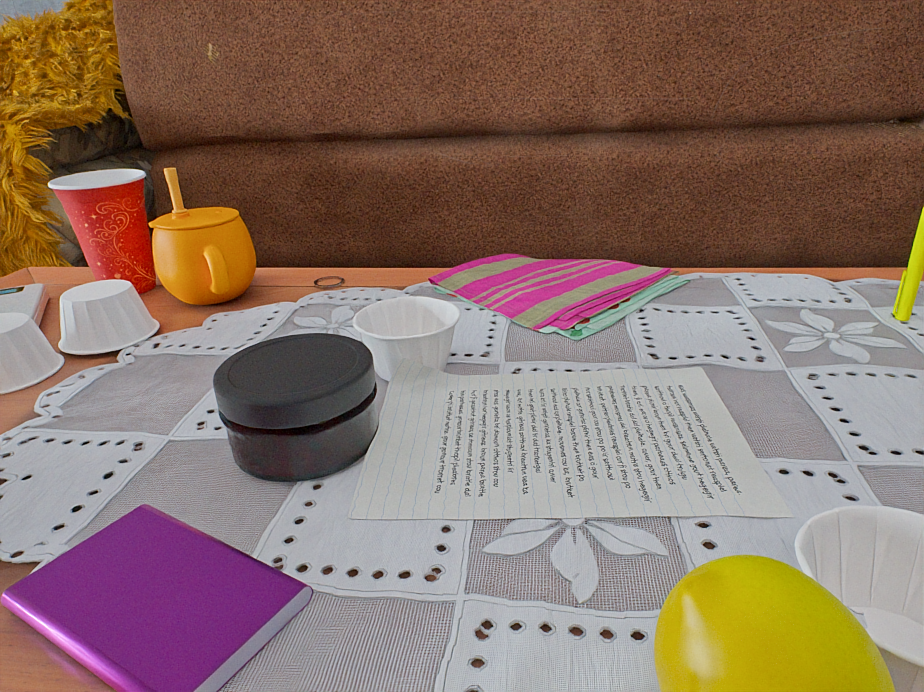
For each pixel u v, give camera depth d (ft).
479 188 2.975
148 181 3.558
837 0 2.533
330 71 2.883
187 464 1.181
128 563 0.917
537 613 0.840
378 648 0.804
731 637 0.551
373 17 2.791
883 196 2.782
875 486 1.061
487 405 1.330
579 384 1.390
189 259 1.825
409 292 1.969
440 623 0.835
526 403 1.330
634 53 2.688
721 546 0.937
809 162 2.753
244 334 1.721
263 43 2.895
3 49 3.304
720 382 1.394
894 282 1.854
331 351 1.201
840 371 1.382
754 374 1.419
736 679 0.538
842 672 0.530
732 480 1.069
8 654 0.838
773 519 0.987
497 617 0.842
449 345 1.441
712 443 1.167
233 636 0.794
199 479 1.159
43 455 1.230
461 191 2.997
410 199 3.036
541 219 3.031
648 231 2.959
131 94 3.160
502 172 2.925
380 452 1.173
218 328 1.756
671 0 2.608
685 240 2.972
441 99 2.842
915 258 1.555
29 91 3.180
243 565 0.902
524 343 1.617
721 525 0.973
